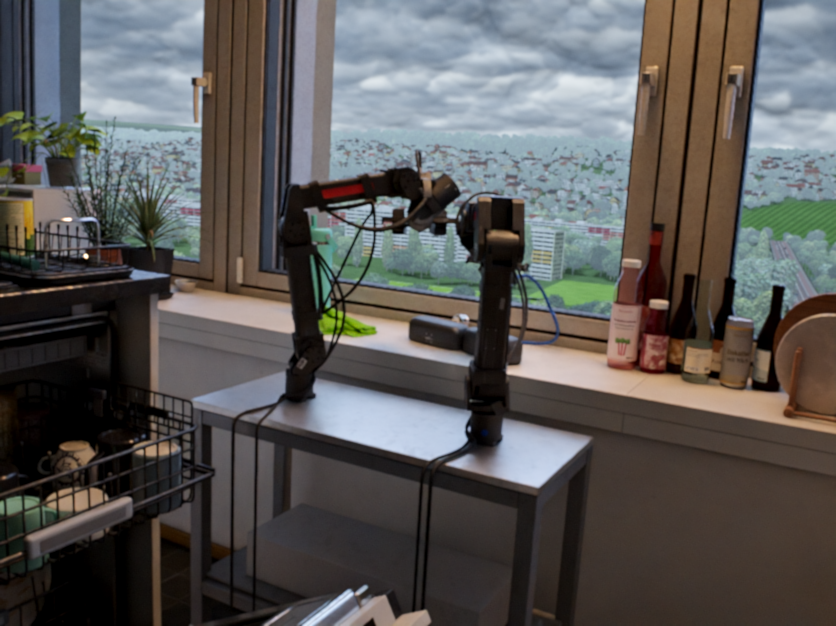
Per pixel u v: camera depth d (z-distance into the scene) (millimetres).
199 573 1691
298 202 1578
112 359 1400
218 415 1606
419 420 1589
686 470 1548
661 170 1809
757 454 1460
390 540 1692
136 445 1248
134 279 1315
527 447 1465
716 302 1787
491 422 1452
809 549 1453
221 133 2436
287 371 1678
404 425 1552
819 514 1437
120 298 1293
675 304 1832
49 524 1030
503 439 1503
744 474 1495
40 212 2492
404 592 1505
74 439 1431
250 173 2400
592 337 1942
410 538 1706
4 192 2668
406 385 1818
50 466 1241
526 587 1310
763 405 1545
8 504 1046
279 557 1650
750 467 1488
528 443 1488
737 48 1698
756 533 1497
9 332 1210
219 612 1942
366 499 1939
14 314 1232
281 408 1614
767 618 1505
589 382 1650
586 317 1950
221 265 2502
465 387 1488
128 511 1123
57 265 1302
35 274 1197
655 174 1818
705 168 1762
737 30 1693
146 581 1471
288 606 1186
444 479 1364
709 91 1737
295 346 1685
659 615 1611
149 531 1448
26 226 1354
